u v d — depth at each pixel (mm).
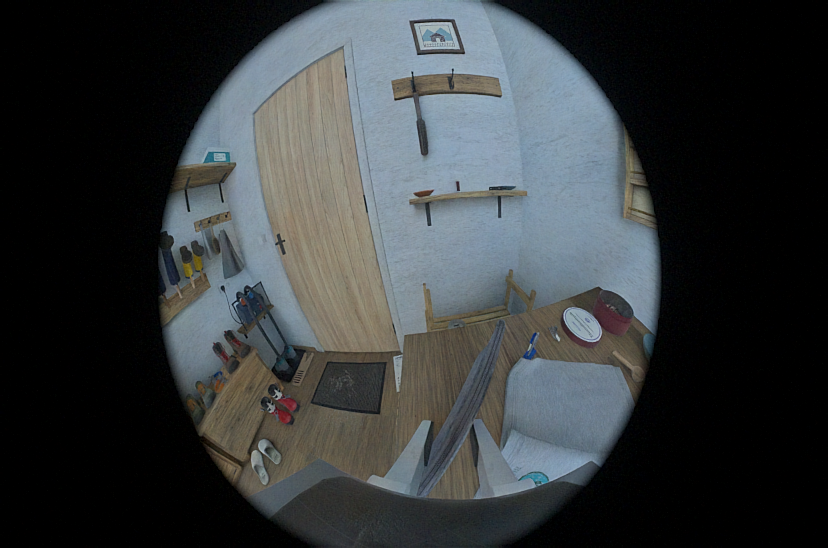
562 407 118
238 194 680
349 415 776
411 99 524
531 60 204
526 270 771
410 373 264
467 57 375
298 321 1160
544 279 608
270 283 1010
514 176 644
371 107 543
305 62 345
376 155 655
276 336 1247
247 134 493
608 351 128
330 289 994
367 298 1007
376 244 840
